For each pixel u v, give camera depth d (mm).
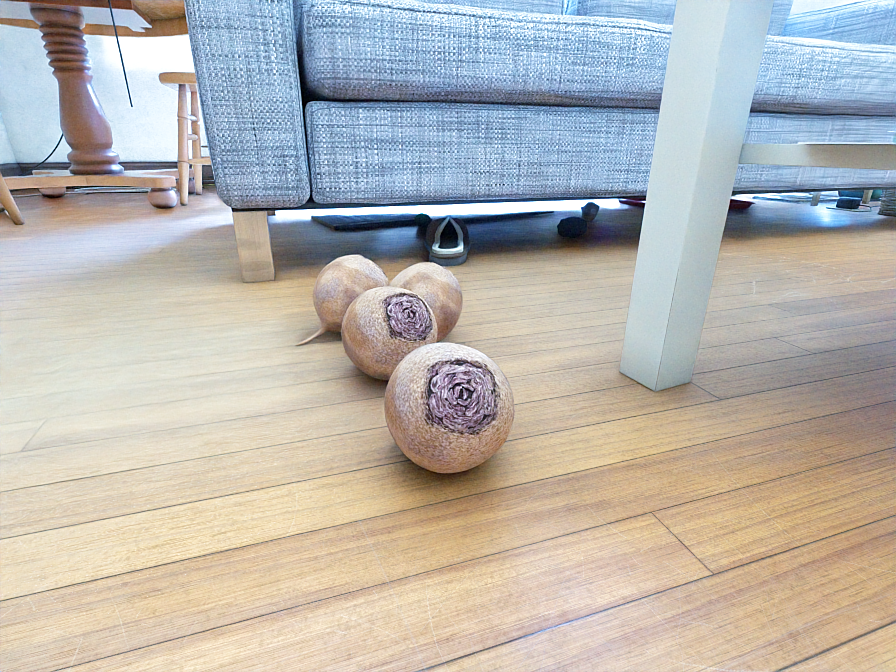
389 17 720
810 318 662
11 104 2279
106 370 502
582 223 1218
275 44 693
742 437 393
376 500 322
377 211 1581
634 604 250
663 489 334
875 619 243
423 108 803
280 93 716
